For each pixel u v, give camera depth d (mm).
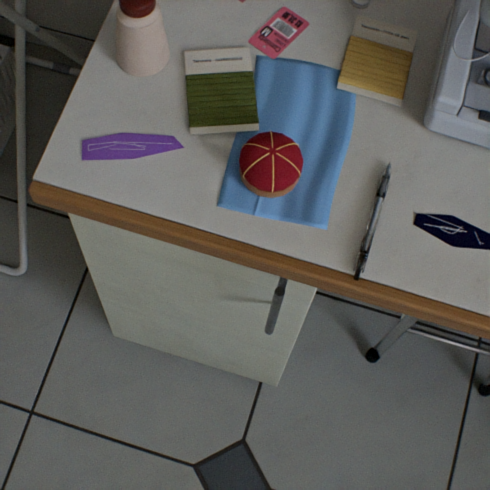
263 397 1547
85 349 1566
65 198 849
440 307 823
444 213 862
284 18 944
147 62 885
